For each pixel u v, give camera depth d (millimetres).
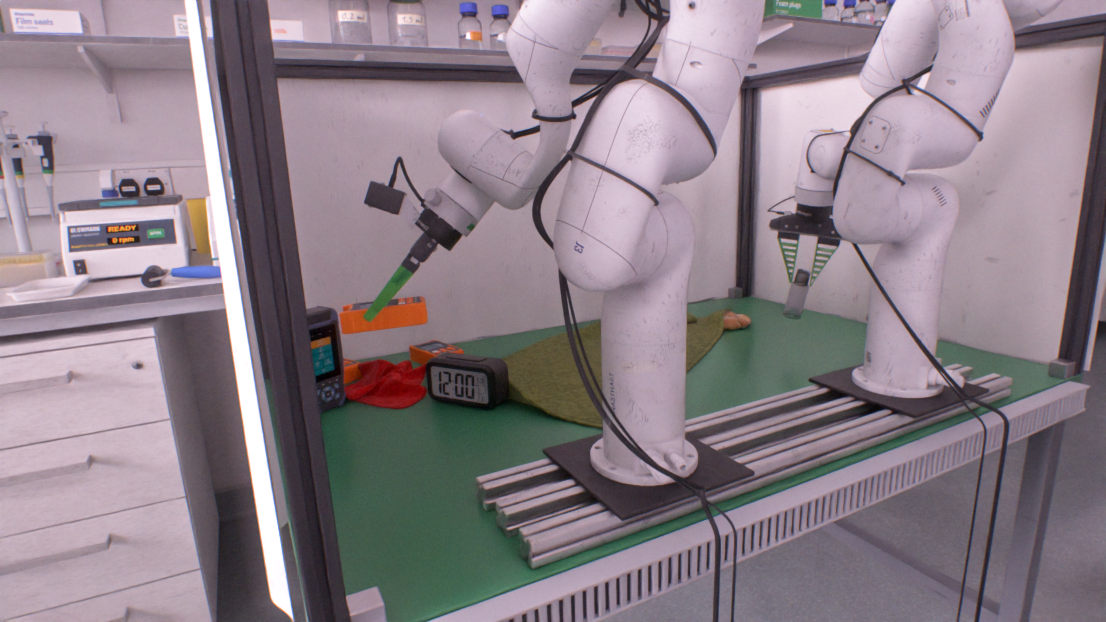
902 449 817
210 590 1436
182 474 1316
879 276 896
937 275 862
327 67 1140
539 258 1462
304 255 1214
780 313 1538
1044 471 1084
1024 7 755
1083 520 1845
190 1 428
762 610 1545
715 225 1693
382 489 762
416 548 640
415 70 1214
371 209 1268
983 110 767
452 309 1376
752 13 542
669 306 653
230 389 1962
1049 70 1039
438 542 650
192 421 1614
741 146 1650
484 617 542
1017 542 1141
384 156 1257
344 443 895
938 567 1672
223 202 446
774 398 921
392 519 696
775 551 1776
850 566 1695
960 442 848
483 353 1303
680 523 667
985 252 1176
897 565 1379
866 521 1901
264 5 398
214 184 469
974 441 861
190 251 1554
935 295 869
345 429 944
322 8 1889
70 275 1278
